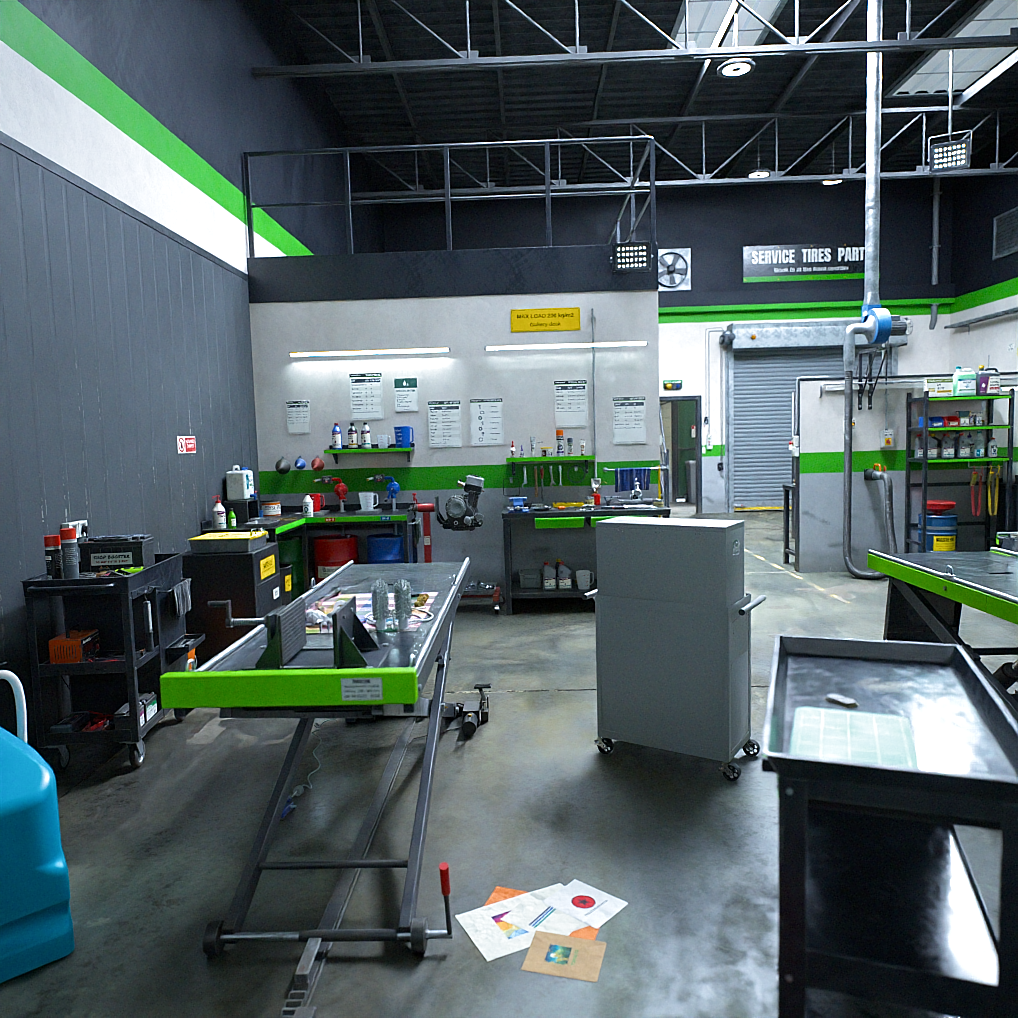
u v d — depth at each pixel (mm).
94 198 4550
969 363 13475
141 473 5019
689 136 11994
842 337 13714
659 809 3129
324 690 2093
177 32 5725
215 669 2362
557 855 2808
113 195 4764
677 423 16841
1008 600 2946
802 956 1425
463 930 2395
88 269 4467
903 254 13970
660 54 7210
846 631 5777
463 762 3638
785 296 13954
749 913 2439
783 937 1434
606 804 3184
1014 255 12168
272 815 2692
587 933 2362
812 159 12840
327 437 7169
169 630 4037
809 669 2014
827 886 1707
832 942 1520
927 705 1731
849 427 7746
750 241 14020
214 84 6399
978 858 2711
